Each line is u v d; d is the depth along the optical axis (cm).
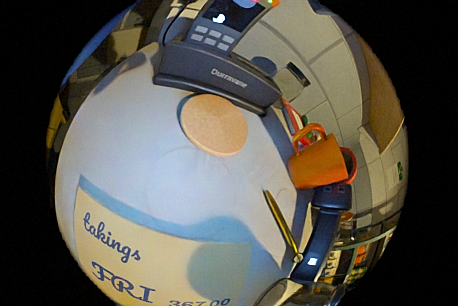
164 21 8.7
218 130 11.6
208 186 10.0
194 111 10.9
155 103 9.8
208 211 9.1
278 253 10.9
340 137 59.8
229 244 7.8
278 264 10.2
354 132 50.5
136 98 8.7
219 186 10.5
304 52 17.4
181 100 11.7
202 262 6.2
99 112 5.8
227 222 9.5
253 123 17.2
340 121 43.5
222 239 8.7
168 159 8.9
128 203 5.9
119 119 7.2
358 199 55.8
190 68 10.3
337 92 26.8
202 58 9.3
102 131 5.9
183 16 9.1
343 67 14.9
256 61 24.0
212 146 10.5
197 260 6.1
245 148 14.1
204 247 6.8
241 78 12.6
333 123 46.3
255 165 14.0
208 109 12.0
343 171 10.0
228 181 11.2
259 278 8.2
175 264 5.2
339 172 10.5
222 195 10.3
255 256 9.3
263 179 13.9
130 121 7.8
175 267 5.0
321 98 32.9
